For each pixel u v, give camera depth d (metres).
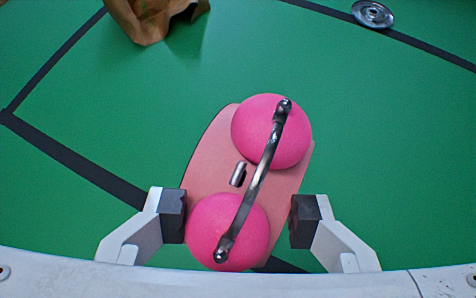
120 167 0.457
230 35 0.579
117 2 0.542
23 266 0.082
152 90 0.523
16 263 0.082
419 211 0.403
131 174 0.450
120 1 0.542
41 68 0.571
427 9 0.612
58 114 0.511
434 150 0.446
